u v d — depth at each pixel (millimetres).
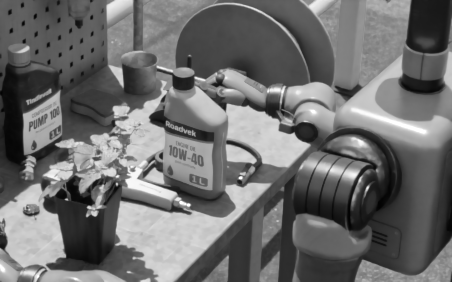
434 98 1830
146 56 2667
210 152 2248
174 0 5139
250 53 2734
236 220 2257
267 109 2332
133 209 2271
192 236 2205
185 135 2254
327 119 2259
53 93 2369
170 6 5088
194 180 2288
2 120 2455
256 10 2679
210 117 2225
